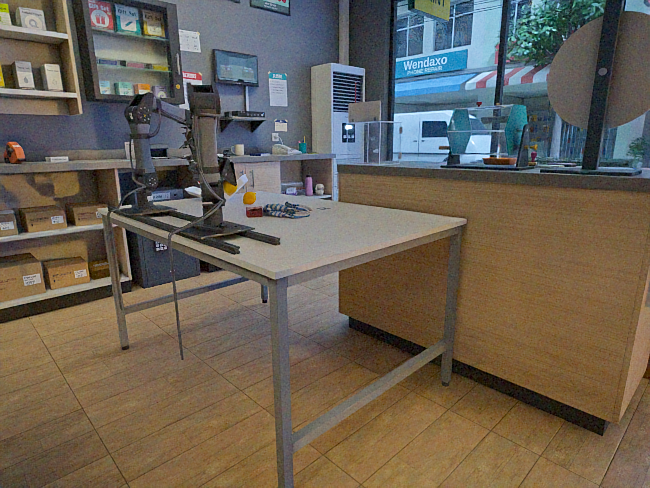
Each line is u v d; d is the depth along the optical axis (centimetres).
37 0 254.9
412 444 139.3
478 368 168.5
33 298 242.6
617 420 134.4
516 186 144.5
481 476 125.8
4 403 163.4
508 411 156.0
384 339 209.6
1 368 189.0
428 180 169.8
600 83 128.4
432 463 131.0
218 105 118.4
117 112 298.4
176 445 139.8
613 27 123.6
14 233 235.9
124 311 201.4
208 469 129.4
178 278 307.4
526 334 151.3
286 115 403.1
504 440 140.8
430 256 175.7
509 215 148.1
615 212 124.6
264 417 153.7
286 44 388.8
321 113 412.5
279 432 107.4
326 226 143.9
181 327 229.4
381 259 196.2
